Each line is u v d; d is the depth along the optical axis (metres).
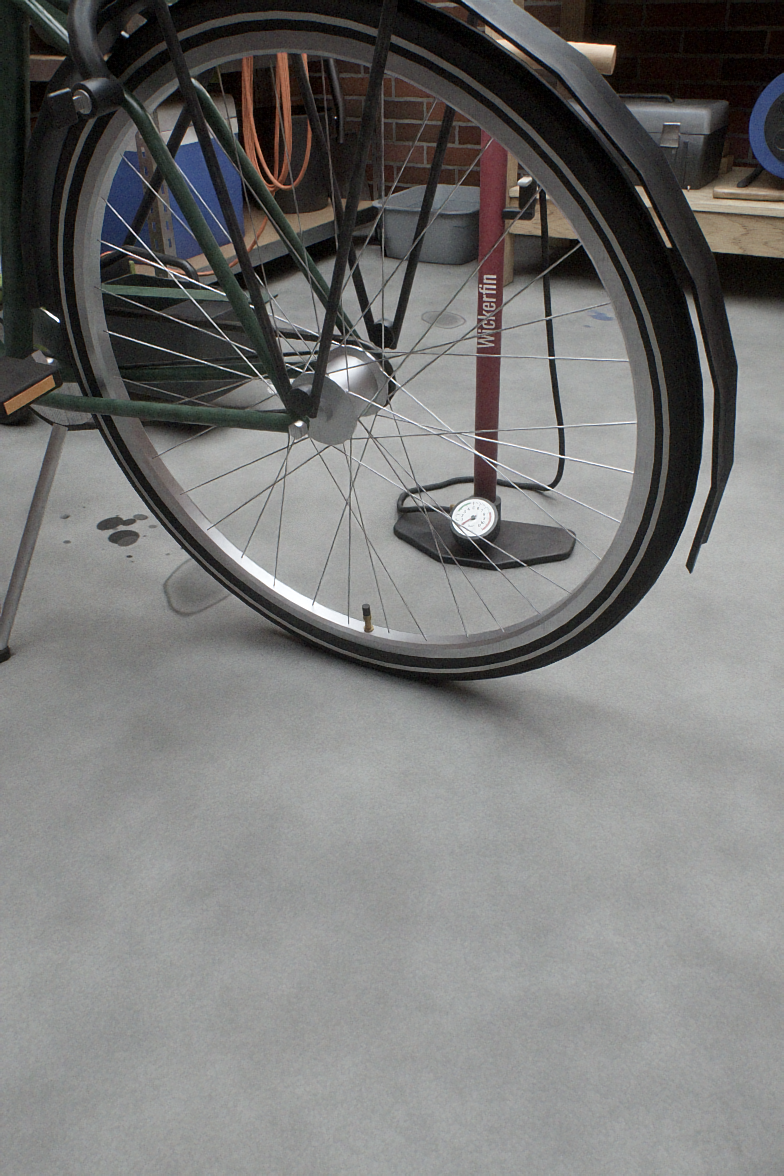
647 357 0.775
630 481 1.578
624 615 0.942
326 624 1.162
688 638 1.202
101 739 1.065
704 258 0.741
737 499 1.516
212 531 1.186
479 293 1.242
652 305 0.743
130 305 1.908
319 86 3.182
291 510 1.517
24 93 0.936
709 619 1.236
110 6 0.808
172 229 2.222
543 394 1.915
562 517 1.478
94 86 0.799
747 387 1.923
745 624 1.225
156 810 0.971
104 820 0.961
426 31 0.708
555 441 1.720
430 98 3.026
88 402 1.084
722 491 0.852
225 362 1.707
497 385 1.301
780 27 2.508
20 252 1.053
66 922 0.857
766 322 2.276
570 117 0.704
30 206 0.990
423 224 0.896
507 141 0.730
